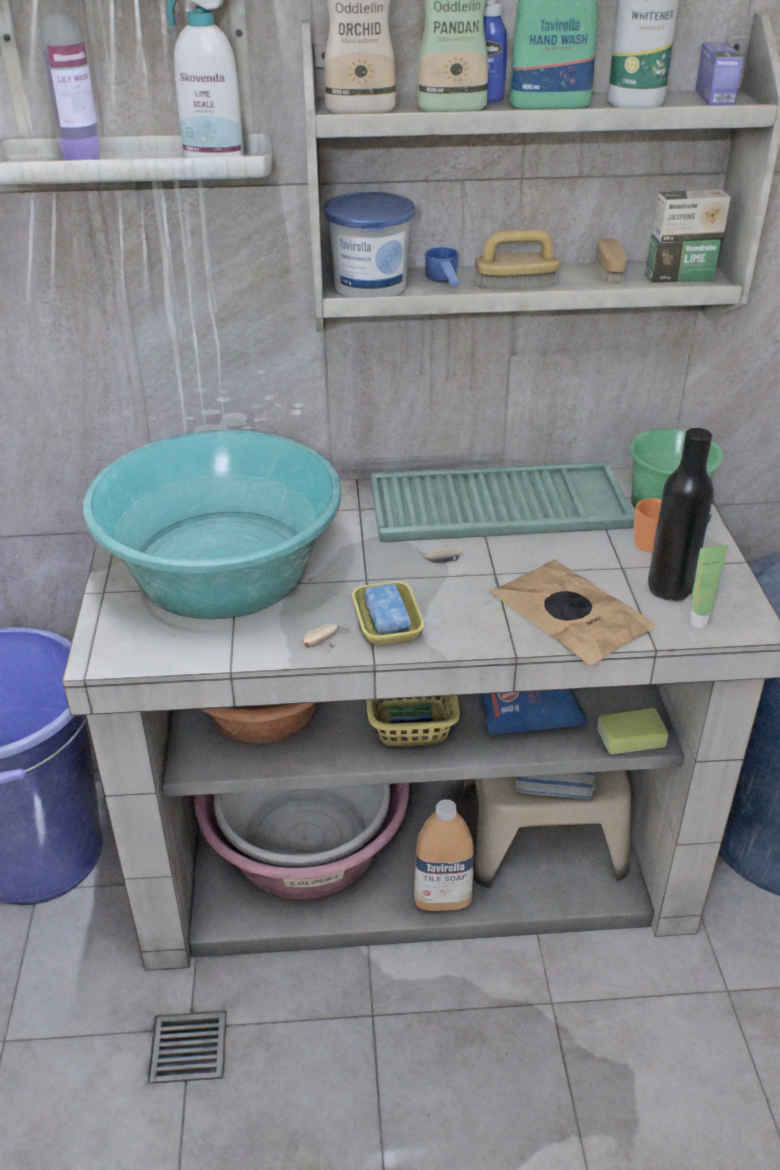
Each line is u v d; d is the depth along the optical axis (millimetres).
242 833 2103
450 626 1601
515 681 1573
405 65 1537
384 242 1551
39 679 2092
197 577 1526
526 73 1459
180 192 1618
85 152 1497
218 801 2037
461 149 1611
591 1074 1806
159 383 1797
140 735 1621
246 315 1739
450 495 1860
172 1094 1781
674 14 1431
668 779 1887
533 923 1998
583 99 1483
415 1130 1733
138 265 1678
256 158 1480
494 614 1623
